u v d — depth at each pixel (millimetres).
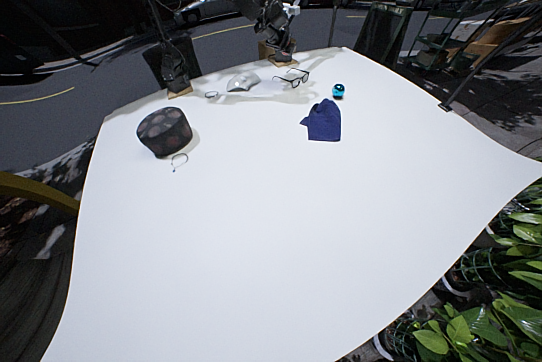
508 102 1900
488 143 510
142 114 707
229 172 490
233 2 427
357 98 668
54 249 1064
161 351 260
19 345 550
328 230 384
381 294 303
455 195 405
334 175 464
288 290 323
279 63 864
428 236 354
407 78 2233
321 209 413
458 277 562
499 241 387
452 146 506
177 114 507
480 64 454
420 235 358
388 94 686
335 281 325
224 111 657
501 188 402
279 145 537
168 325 289
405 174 453
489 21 2223
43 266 708
